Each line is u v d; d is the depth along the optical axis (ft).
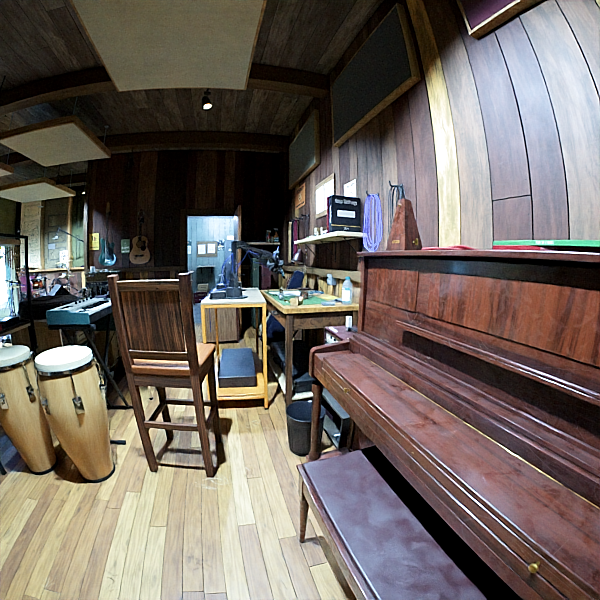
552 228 2.095
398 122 4.599
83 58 4.802
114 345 8.542
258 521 3.170
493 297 1.859
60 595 1.168
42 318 5.020
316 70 7.236
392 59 4.060
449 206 3.708
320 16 4.689
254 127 11.739
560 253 1.184
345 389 2.770
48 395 2.844
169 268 14.553
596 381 0.954
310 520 3.202
